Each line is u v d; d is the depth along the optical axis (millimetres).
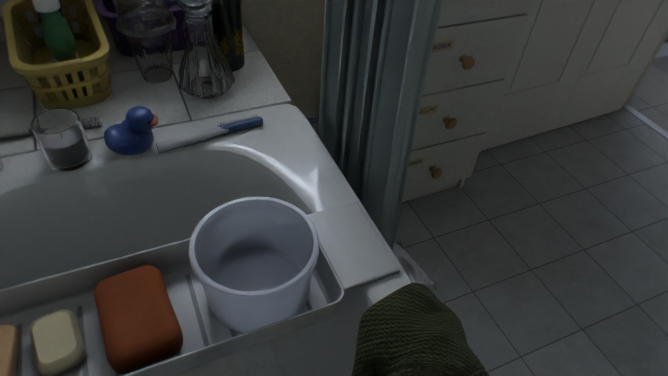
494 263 1397
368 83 702
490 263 1396
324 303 676
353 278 653
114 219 843
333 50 799
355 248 690
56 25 801
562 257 1430
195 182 862
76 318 623
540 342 1230
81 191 790
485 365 1176
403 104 619
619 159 1774
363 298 663
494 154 1745
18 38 907
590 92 1797
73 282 642
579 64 1649
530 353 1207
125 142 776
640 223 1551
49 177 764
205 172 856
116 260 650
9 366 554
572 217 1549
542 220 1531
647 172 1732
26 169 766
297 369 950
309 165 818
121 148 777
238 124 857
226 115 898
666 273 1415
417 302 614
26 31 976
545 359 1198
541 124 1794
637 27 1658
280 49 1322
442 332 580
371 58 674
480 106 1337
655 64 2299
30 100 890
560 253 1440
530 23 1413
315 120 1413
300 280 578
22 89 912
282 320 602
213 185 872
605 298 1338
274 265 707
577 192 1633
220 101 928
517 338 1233
